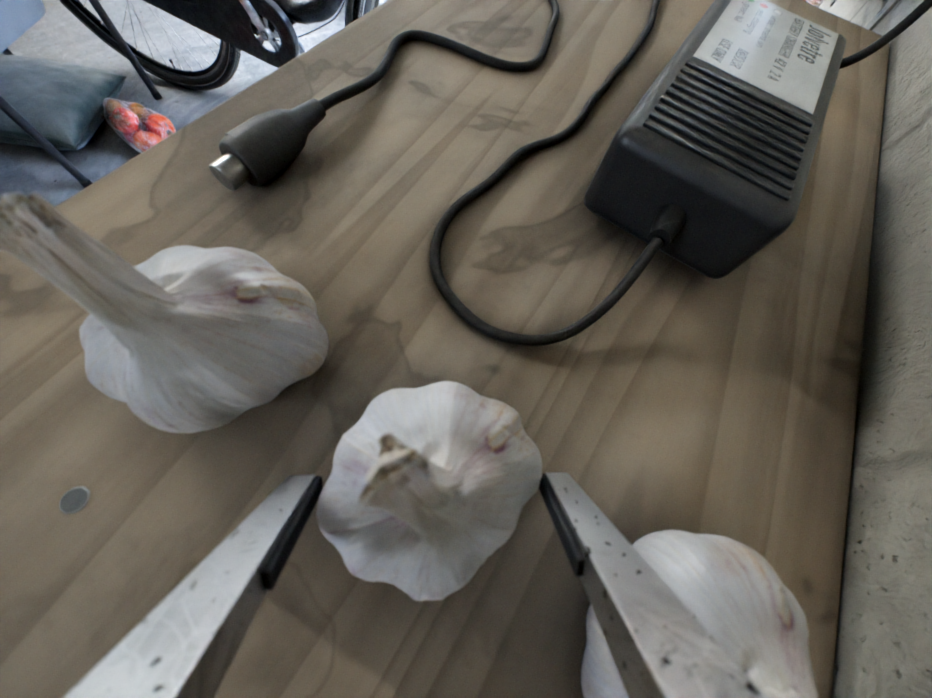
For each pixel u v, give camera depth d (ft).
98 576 0.329
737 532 0.421
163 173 0.513
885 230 0.658
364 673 0.327
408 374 0.444
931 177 0.627
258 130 0.482
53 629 0.311
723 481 0.443
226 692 0.310
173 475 0.369
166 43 4.815
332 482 0.291
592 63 0.770
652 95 0.491
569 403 0.457
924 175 0.644
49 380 0.388
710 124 0.474
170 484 0.365
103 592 0.325
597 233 0.578
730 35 0.581
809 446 0.478
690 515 0.422
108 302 0.249
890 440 0.458
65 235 0.216
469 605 0.358
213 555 0.232
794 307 0.572
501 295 0.508
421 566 0.251
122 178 0.501
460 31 0.752
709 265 0.526
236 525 0.359
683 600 0.266
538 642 0.354
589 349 0.492
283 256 0.486
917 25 0.944
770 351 0.531
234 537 0.248
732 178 0.441
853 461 0.486
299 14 3.525
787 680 0.235
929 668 0.325
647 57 0.810
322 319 0.457
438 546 0.245
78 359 0.400
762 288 0.579
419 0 0.778
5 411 0.371
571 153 0.647
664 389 0.483
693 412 0.475
